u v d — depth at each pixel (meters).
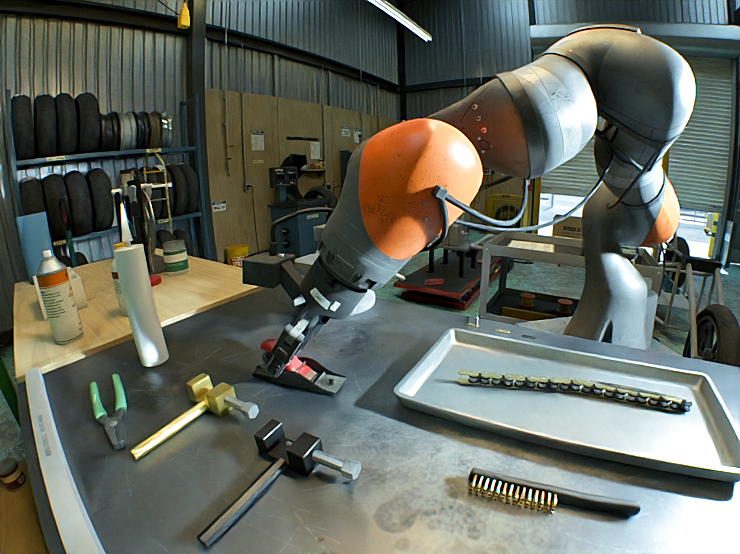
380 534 0.232
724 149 3.824
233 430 0.353
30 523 0.642
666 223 0.570
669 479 0.232
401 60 6.817
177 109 3.285
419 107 7.040
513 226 6.375
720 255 4.226
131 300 0.437
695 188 4.313
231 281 0.915
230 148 3.954
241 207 4.279
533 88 0.314
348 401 0.414
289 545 0.219
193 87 3.232
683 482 0.224
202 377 0.405
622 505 0.210
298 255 4.008
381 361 0.508
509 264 3.995
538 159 0.345
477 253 4.099
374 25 5.994
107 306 0.727
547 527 0.220
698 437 0.267
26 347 0.492
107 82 2.549
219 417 0.373
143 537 0.203
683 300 2.152
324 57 4.973
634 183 0.464
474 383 0.427
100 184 2.316
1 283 2.031
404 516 0.249
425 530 0.234
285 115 4.594
